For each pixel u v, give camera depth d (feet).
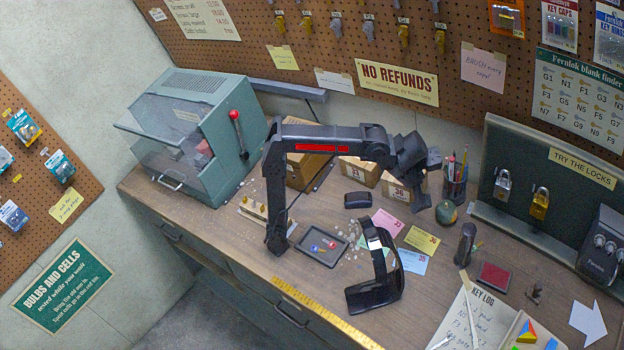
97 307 6.793
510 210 1.718
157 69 5.491
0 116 4.879
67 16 4.712
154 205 5.082
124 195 6.116
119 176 5.950
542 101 1.055
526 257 1.520
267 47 3.568
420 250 2.381
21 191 5.387
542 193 1.300
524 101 1.225
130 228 6.406
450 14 1.447
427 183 2.556
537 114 1.150
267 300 3.979
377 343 2.295
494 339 1.524
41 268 6.047
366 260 2.741
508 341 1.398
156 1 4.462
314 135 2.279
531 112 1.203
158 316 7.517
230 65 4.402
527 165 1.361
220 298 6.939
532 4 0.758
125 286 6.855
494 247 1.813
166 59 5.480
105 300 6.801
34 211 5.577
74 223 5.964
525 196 1.494
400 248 2.535
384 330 2.306
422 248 2.368
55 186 5.552
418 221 2.511
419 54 1.962
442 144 2.350
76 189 5.696
